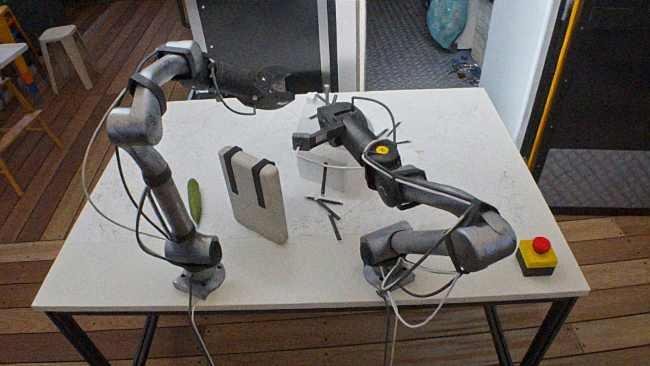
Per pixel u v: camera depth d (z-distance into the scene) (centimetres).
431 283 101.0
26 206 246.2
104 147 286.3
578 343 168.3
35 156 283.6
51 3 427.3
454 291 99.0
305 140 89.3
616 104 176.5
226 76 97.0
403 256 91.8
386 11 441.6
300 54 167.5
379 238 93.6
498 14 217.3
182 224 89.5
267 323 183.5
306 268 106.1
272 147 143.3
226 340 178.3
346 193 125.1
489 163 131.9
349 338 176.6
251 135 149.0
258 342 177.1
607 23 155.0
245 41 162.7
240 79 99.1
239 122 155.4
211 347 176.2
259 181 98.9
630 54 161.9
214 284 102.1
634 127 182.8
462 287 99.6
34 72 384.1
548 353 166.2
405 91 166.0
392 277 92.1
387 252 92.8
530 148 204.0
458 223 63.2
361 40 227.1
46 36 326.5
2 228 233.4
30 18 391.4
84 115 319.4
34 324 186.6
